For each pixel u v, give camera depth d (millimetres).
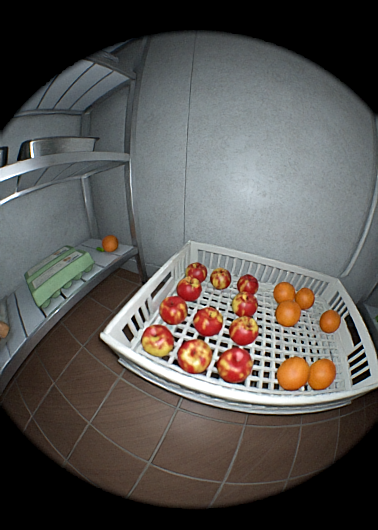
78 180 458
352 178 183
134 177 408
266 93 149
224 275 407
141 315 531
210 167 365
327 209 286
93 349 368
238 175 352
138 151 389
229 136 287
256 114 213
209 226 480
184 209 478
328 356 215
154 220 543
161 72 147
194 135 313
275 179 316
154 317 323
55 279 260
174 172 408
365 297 282
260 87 139
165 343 234
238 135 276
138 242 552
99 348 378
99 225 680
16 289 251
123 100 242
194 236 523
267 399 108
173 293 412
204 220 474
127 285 672
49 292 241
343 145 139
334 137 142
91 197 581
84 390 236
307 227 349
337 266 354
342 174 198
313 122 150
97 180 514
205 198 429
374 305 305
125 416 212
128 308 226
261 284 455
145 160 406
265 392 185
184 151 355
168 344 238
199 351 220
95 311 510
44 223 364
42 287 220
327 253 354
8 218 175
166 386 204
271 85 119
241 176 350
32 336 159
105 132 351
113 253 509
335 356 207
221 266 553
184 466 105
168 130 319
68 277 302
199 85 184
